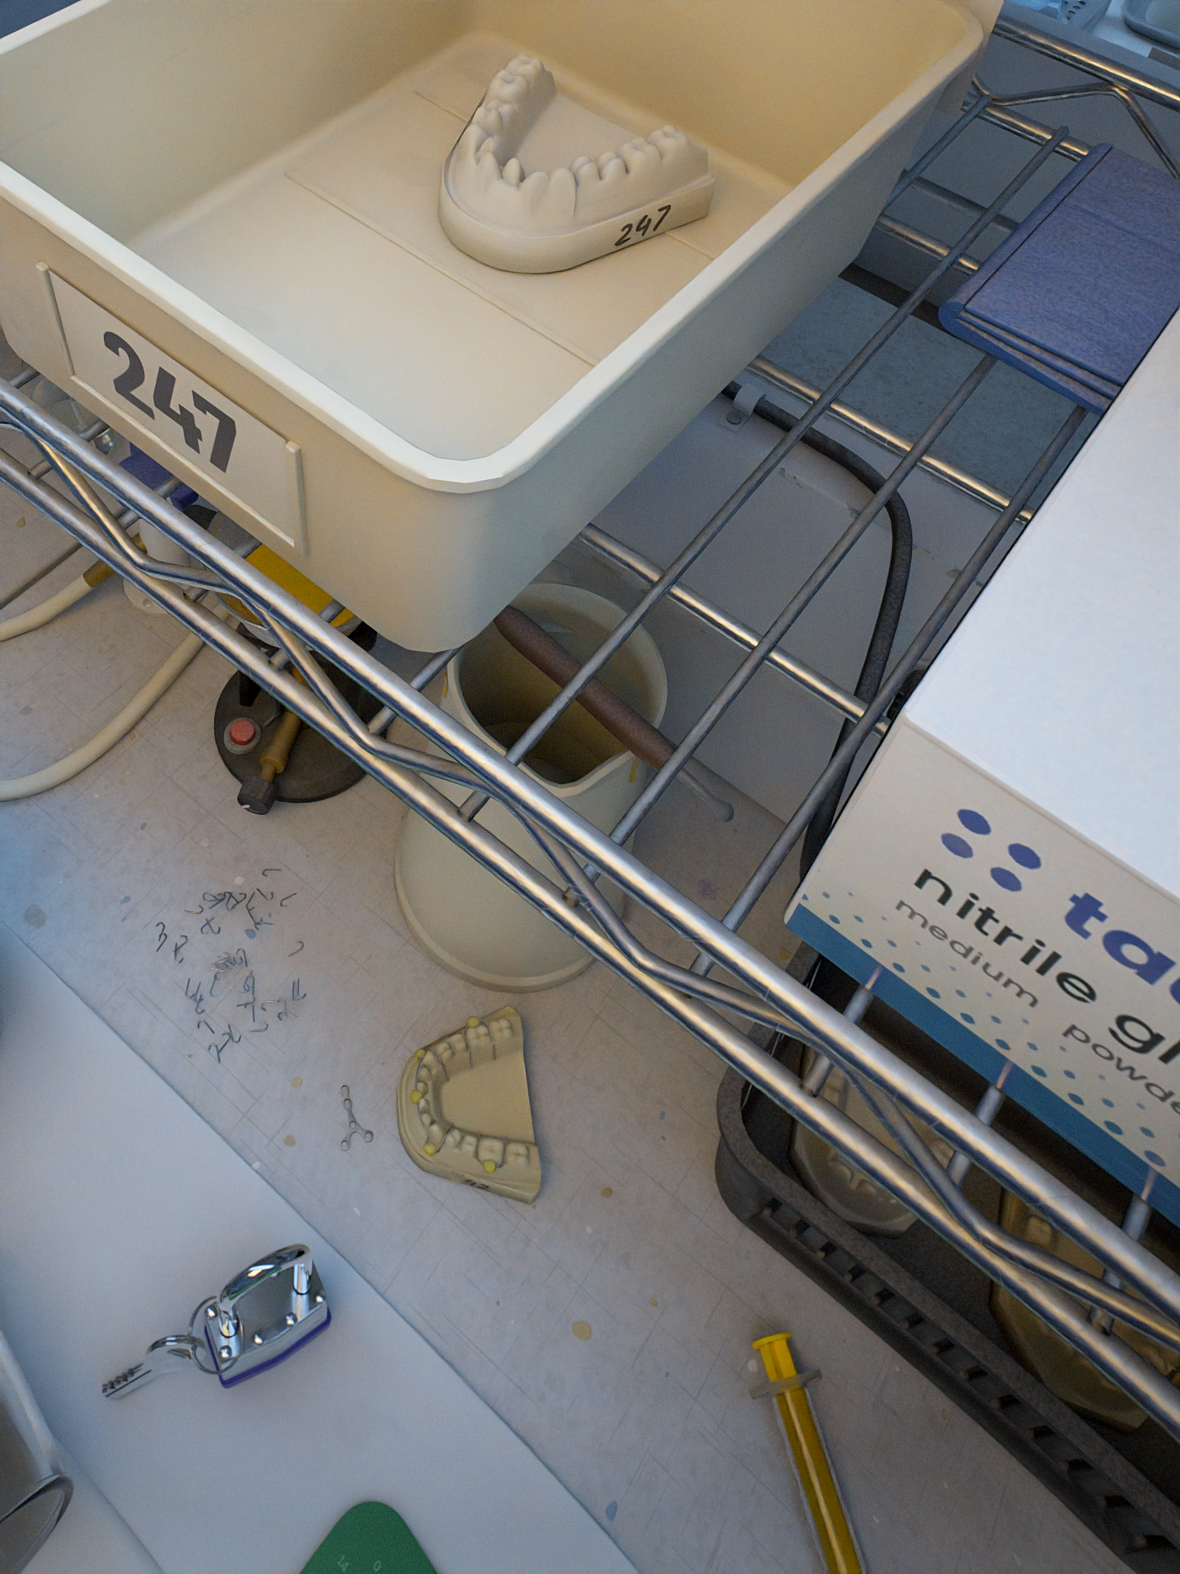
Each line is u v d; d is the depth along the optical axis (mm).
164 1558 495
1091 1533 527
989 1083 237
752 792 694
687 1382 541
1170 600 218
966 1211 221
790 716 643
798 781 665
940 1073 614
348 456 245
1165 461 238
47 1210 558
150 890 652
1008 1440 525
